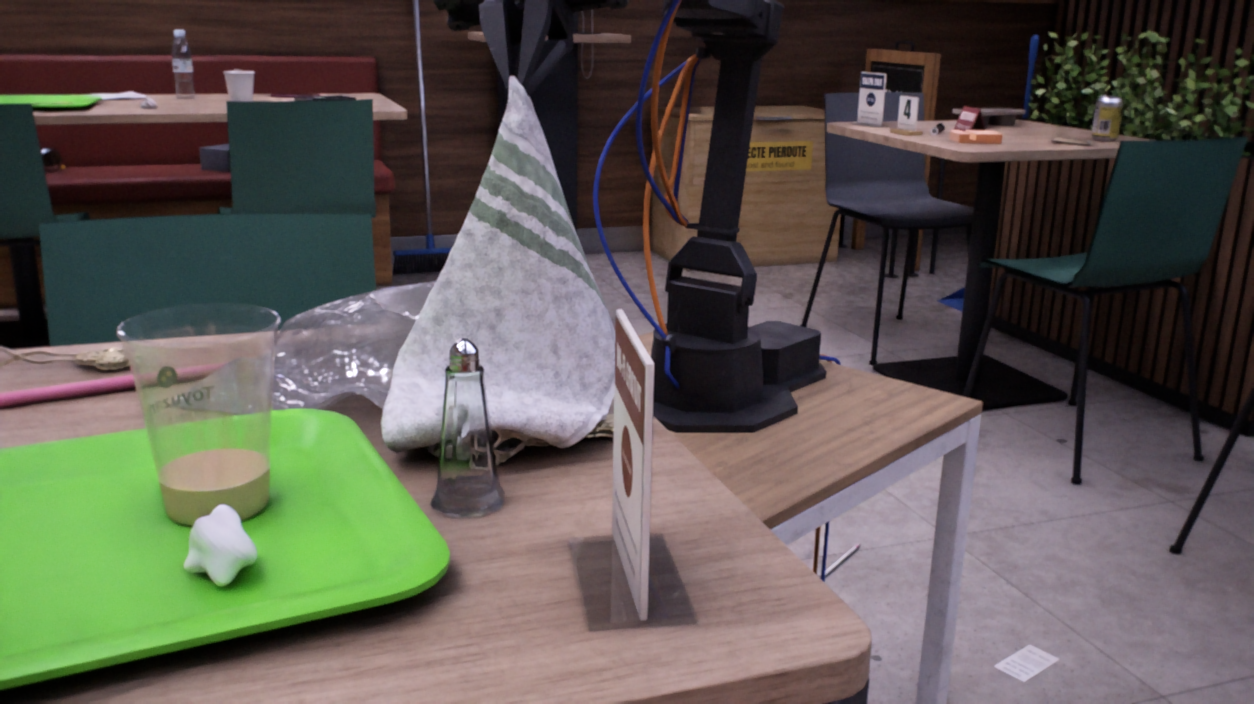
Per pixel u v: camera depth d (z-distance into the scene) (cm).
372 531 68.3
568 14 85.8
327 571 64.4
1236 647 196.4
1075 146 284.0
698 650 58.0
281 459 79.9
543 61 83.9
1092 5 517.8
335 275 142.4
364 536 68.5
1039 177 361.6
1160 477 268.2
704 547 69.1
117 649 53.4
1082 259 291.5
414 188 465.7
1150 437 293.6
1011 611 206.7
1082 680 185.7
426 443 79.1
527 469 80.1
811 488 106.8
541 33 82.1
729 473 109.9
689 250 125.6
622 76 481.5
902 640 196.4
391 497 70.1
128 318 137.1
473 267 83.2
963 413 128.2
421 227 471.4
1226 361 297.9
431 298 83.9
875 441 118.8
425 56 451.9
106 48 413.3
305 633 58.8
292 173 304.3
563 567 66.3
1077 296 262.8
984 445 285.8
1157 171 247.3
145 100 329.4
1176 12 472.4
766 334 137.7
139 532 68.6
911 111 301.7
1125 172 245.8
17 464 75.3
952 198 555.4
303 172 305.4
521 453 82.9
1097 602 210.5
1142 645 196.4
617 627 60.0
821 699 57.9
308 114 299.0
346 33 439.4
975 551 229.4
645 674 55.8
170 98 365.8
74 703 52.6
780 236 478.7
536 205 82.8
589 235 496.6
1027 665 189.5
